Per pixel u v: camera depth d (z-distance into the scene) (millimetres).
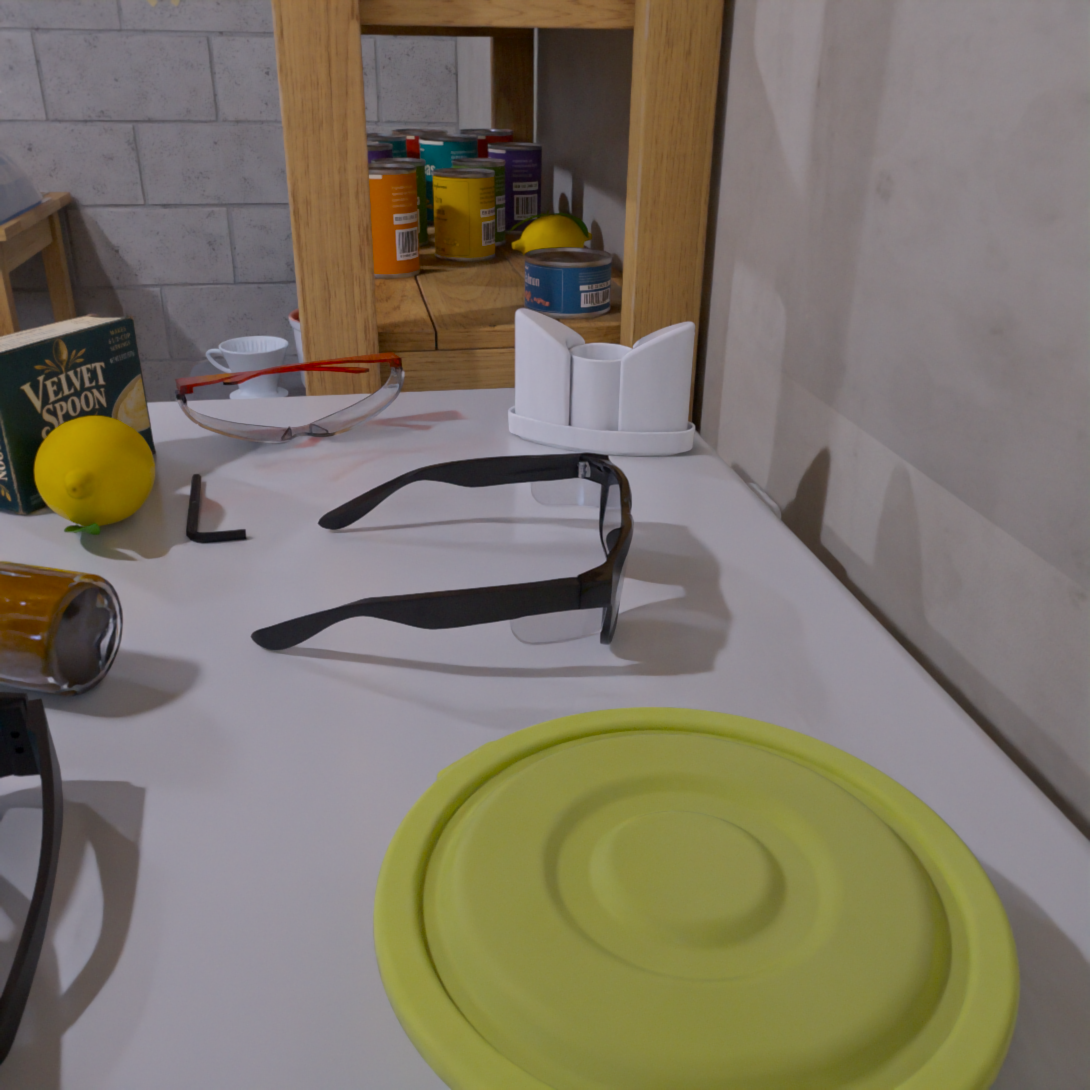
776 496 820
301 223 843
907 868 285
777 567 535
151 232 2711
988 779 381
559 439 686
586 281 970
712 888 275
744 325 862
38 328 607
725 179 883
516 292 1087
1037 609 511
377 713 413
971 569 564
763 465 842
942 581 593
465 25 839
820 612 493
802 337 754
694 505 607
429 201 1489
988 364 536
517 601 422
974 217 540
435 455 677
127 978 295
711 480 643
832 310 704
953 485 575
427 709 416
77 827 351
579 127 1395
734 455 905
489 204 1227
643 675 441
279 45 787
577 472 555
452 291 1087
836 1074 232
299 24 783
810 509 760
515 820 300
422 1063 271
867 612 497
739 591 511
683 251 909
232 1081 266
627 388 662
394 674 439
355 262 863
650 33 830
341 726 405
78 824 353
